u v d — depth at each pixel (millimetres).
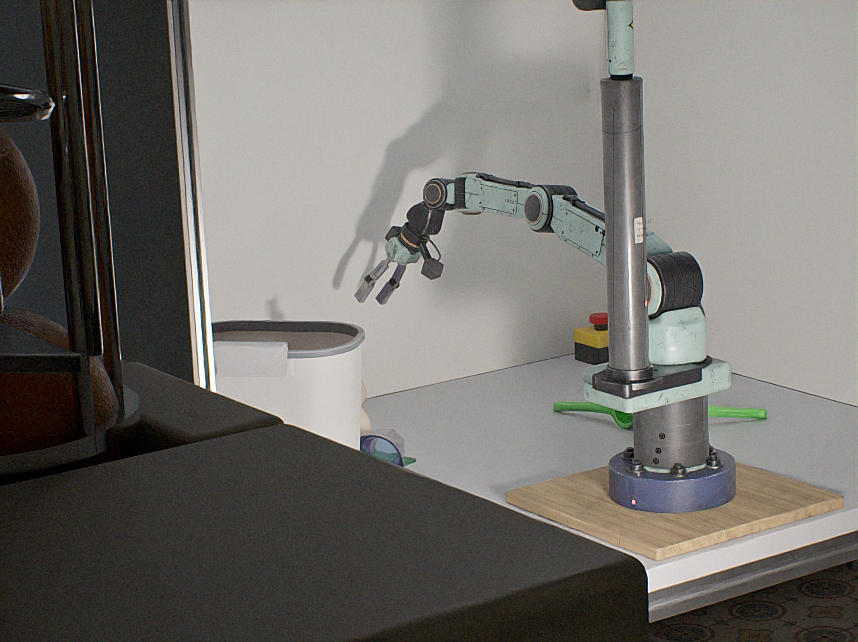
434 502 573
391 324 3596
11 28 2576
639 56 3706
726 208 3586
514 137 3673
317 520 563
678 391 2868
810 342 3472
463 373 3694
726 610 4642
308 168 3459
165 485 599
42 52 2514
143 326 2411
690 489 2884
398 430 3400
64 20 436
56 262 2580
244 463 616
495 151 3656
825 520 2897
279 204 3440
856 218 3340
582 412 3451
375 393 3601
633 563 524
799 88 3396
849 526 2925
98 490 597
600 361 3721
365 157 3515
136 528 564
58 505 586
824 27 3329
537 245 3737
